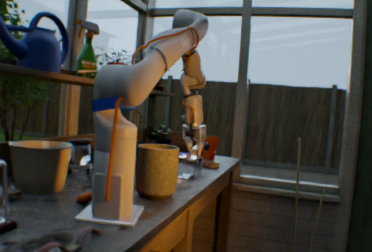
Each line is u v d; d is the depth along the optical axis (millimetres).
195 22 960
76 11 1340
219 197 1843
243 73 1821
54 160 816
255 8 1802
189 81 1280
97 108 678
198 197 987
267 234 1761
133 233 626
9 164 949
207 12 1886
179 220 940
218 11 1866
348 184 1634
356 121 1623
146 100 2045
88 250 531
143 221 698
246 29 1814
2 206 692
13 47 834
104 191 673
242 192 1803
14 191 742
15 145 868
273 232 1751
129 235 614
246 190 1767
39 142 937
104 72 681
